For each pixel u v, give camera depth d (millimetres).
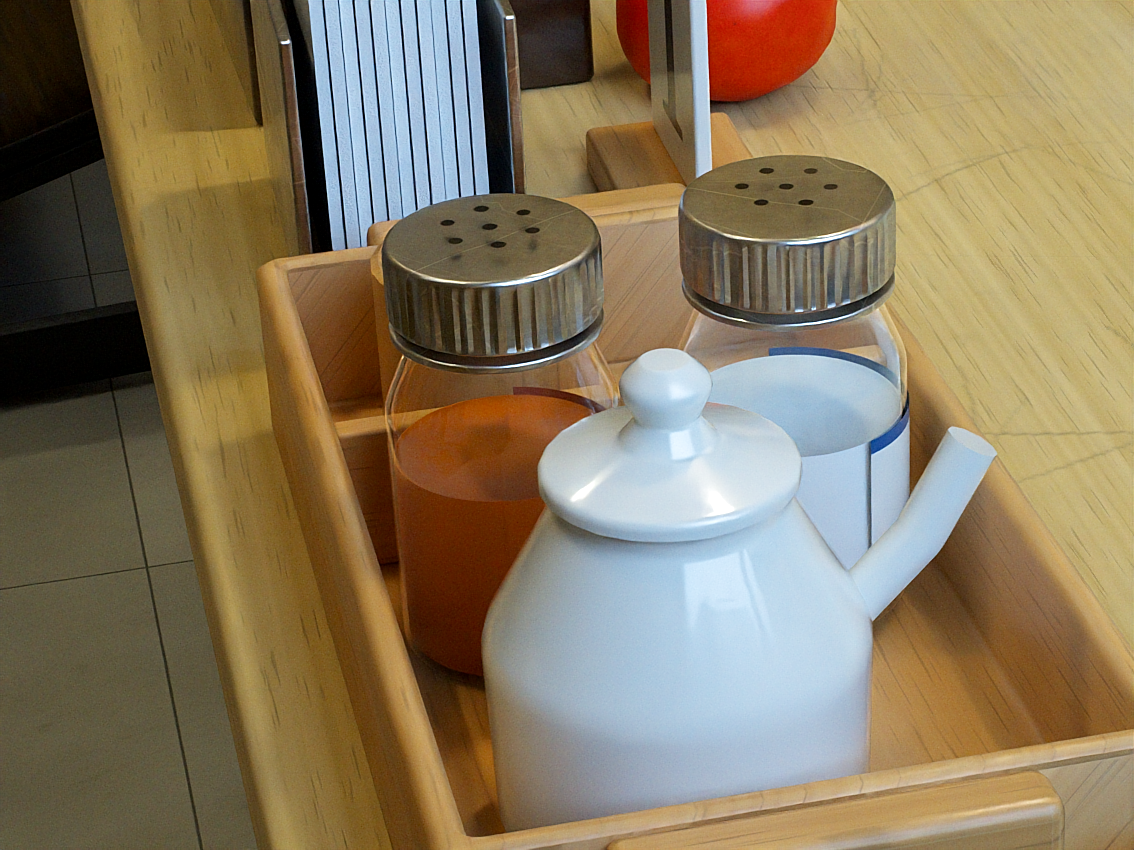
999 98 831
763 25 808
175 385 715
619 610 502
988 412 683
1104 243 753
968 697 578
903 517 528
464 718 580
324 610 626
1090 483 655
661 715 501
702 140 745
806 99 837
